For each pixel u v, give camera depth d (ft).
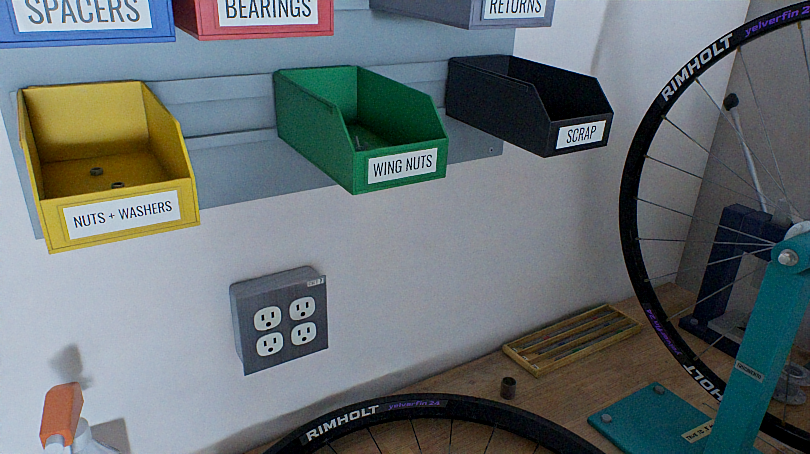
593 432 2.847
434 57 2.439
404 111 1.978
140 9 1.214
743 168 3.761
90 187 1.627
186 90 1.928
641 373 3.274
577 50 2.895
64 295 2.007
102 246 2.014
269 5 1.352
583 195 3.368
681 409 2.958
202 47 1.931
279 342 2.381
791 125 3.465
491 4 1.688
